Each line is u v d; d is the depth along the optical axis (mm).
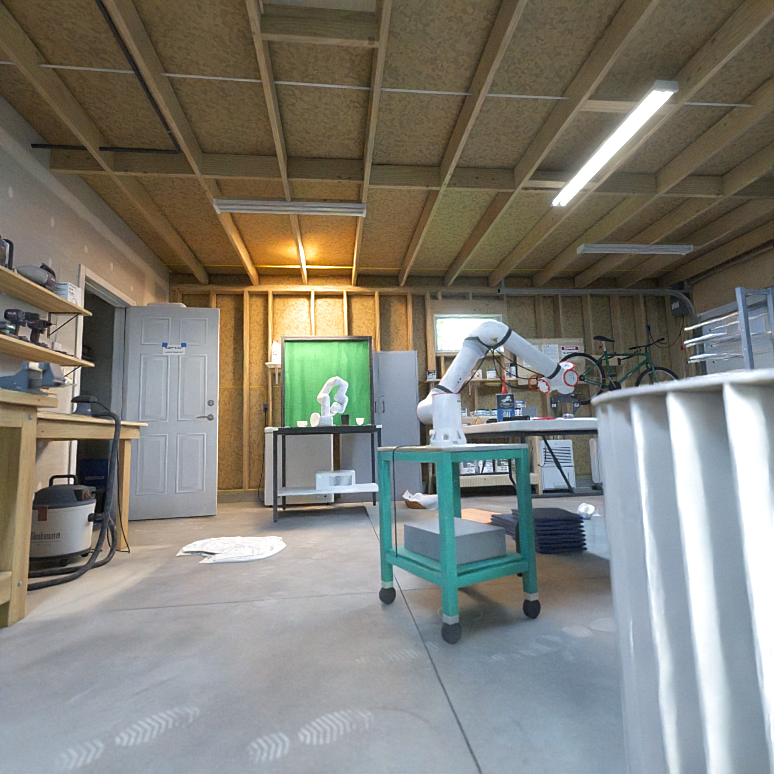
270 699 1158
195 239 4560
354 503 4709
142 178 3504
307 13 2117
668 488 695
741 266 5010
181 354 4269
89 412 2632
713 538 620
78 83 2584
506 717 1055
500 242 4845
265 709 1116
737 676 599
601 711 1069
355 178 3324
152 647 1481
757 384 578
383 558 1807
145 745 998
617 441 787
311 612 1737
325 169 3307
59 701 1185
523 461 1666
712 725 595
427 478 5477
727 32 2311
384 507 1824
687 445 637
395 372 4976
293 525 3567
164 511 4082
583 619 1597
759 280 4804
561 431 2206
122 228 4140
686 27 2347
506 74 2605
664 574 685
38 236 2958
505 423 2063
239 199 3525
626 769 885
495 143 3211
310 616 1697
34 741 1027
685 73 2582
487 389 5694
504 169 3521
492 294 5799
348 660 1349
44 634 1617
